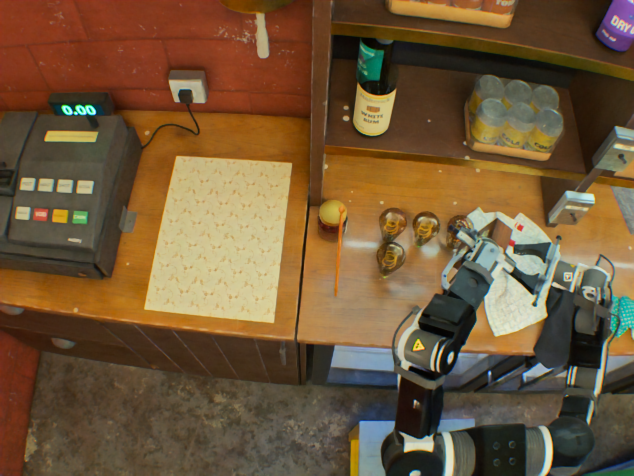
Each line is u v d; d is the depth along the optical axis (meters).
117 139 1.300
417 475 0.888
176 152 1.475
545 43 0.839
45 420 2.023
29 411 2.023
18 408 1.929
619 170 1.062
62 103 1.174
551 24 0.862
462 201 1.425
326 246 1.366
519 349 1.261
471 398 2.105
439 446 0.932
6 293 1.296
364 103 1.073
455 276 0.912
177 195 1.419
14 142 1.258
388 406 2.093
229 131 1.505
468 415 2.076
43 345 1.919
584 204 1.211
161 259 1.345
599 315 1.016
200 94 1.367
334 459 2.005
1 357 1.811
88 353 1.919
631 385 1.857
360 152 1.170
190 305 1.297
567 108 1.234
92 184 1.227
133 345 1.664
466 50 1.203
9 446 1.831
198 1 1.146
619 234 1.394
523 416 2.069
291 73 1.363
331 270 1.341
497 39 0.836
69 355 2.033
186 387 2.110
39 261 1.239
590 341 1.039
